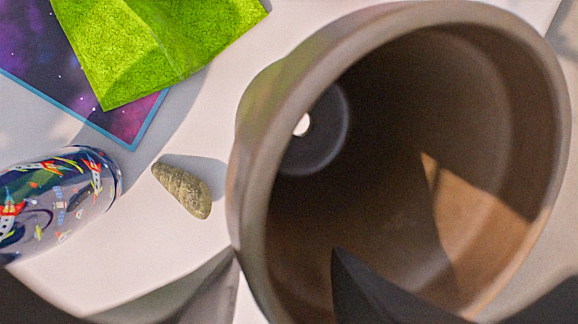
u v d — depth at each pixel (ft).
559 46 3.505
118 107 1.174
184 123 1.197
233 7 1.106
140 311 0.232
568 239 3.855
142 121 1.182
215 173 1.227
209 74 1.169
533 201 0.482
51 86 1.161
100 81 1.146
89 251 1.275
